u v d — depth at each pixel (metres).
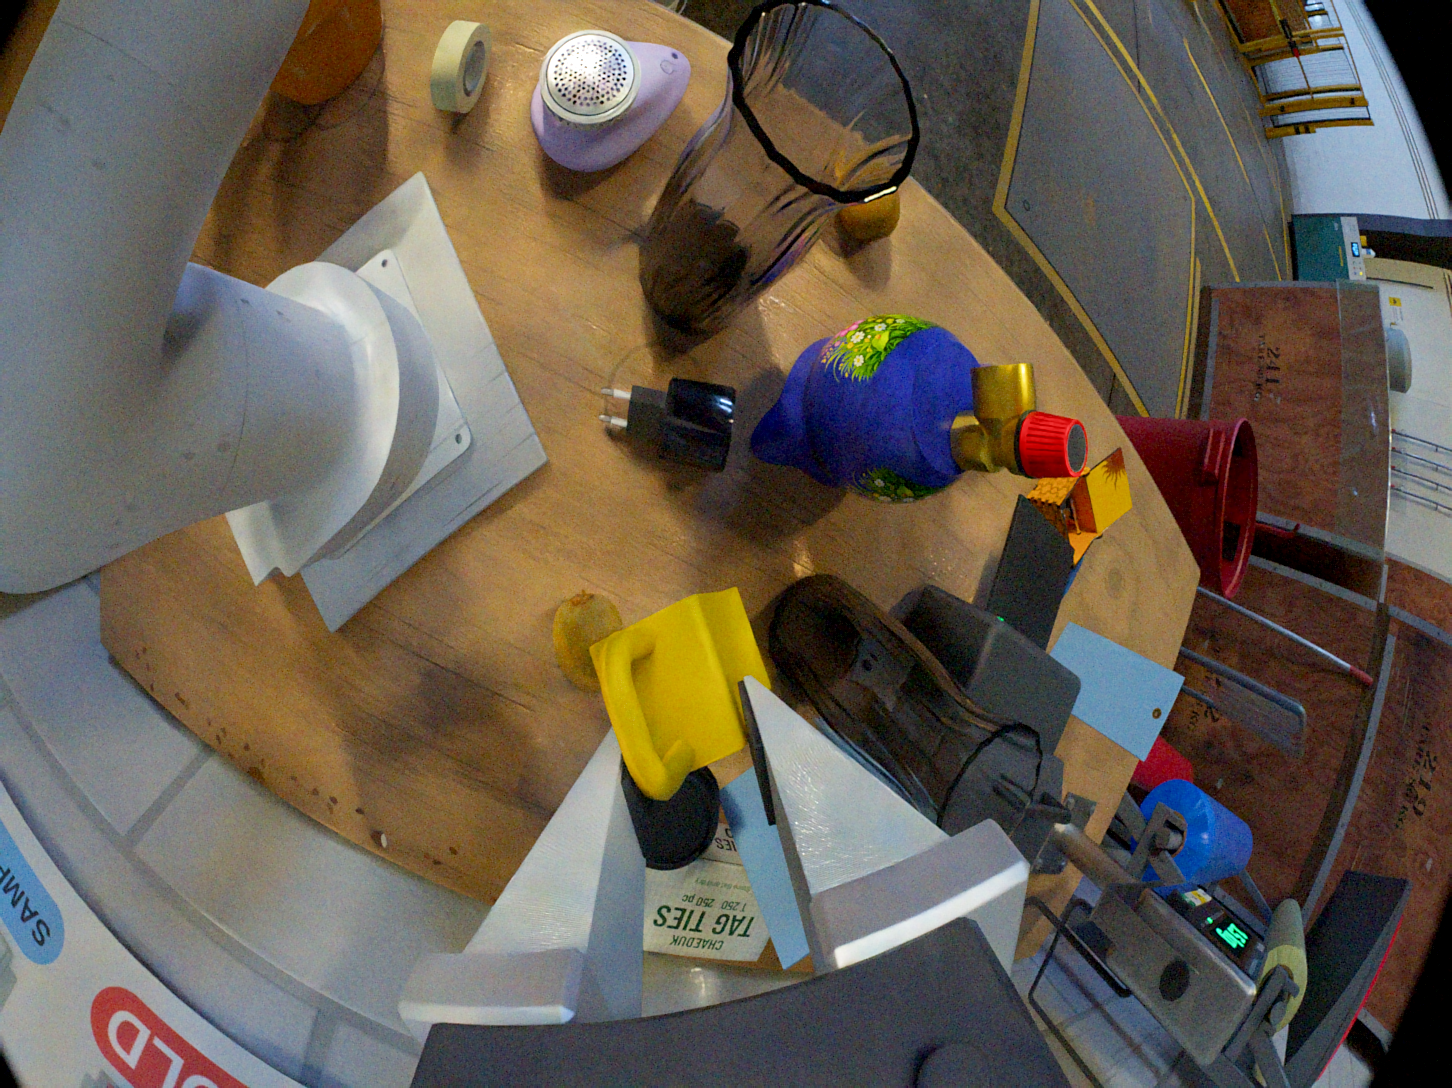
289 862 0.285
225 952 0.182
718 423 0.292
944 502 0.386
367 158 0.252
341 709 0.312
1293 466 1.068
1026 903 0.485
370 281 0.257
